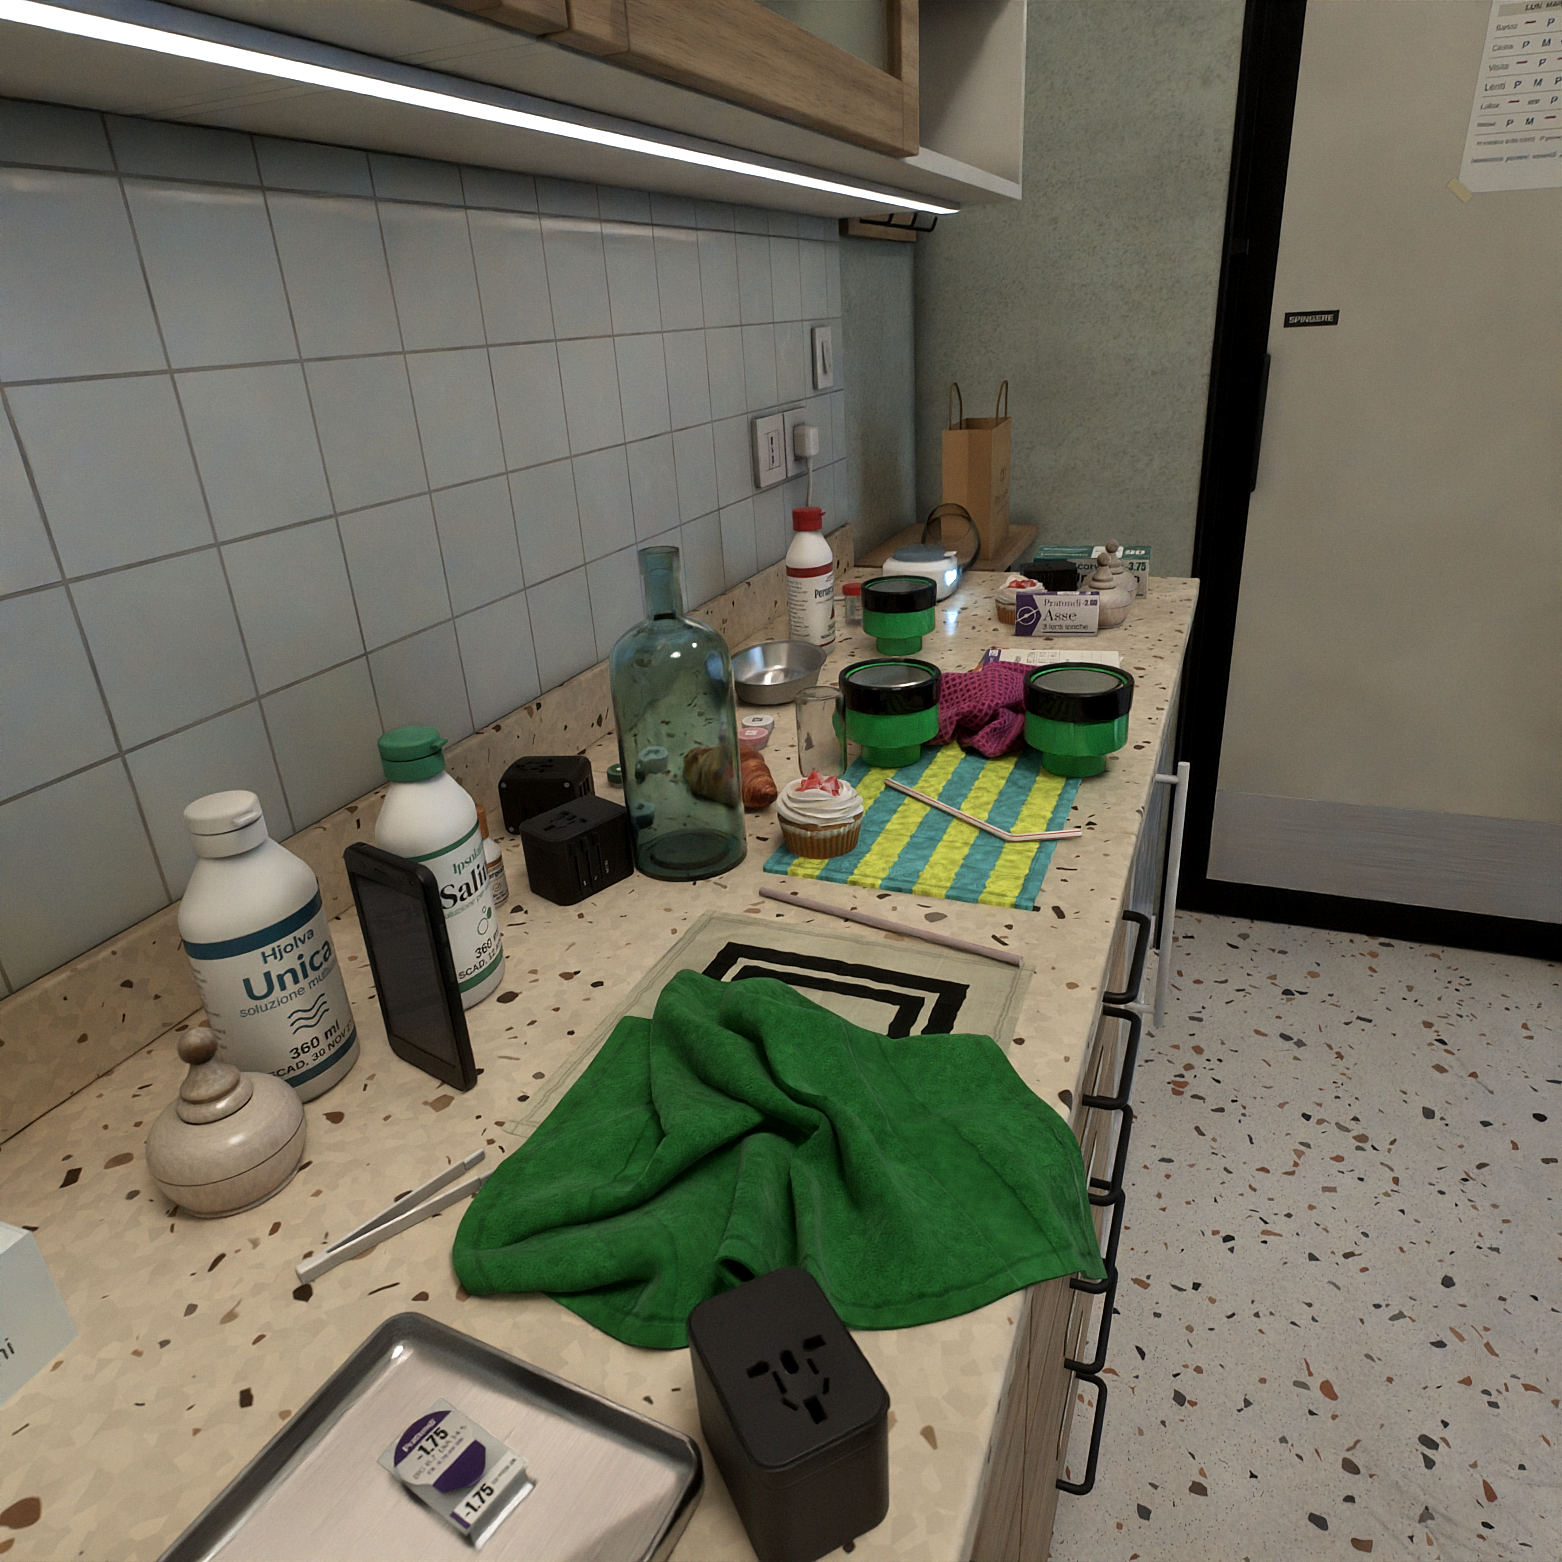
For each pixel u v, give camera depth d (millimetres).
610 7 508
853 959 687
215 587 666
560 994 672
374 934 587
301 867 571
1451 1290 1457
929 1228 473
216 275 644
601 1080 588
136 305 601
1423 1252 1516
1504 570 1895
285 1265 487
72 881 602
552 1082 593
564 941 730
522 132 711
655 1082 561
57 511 573
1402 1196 1610
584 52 524
